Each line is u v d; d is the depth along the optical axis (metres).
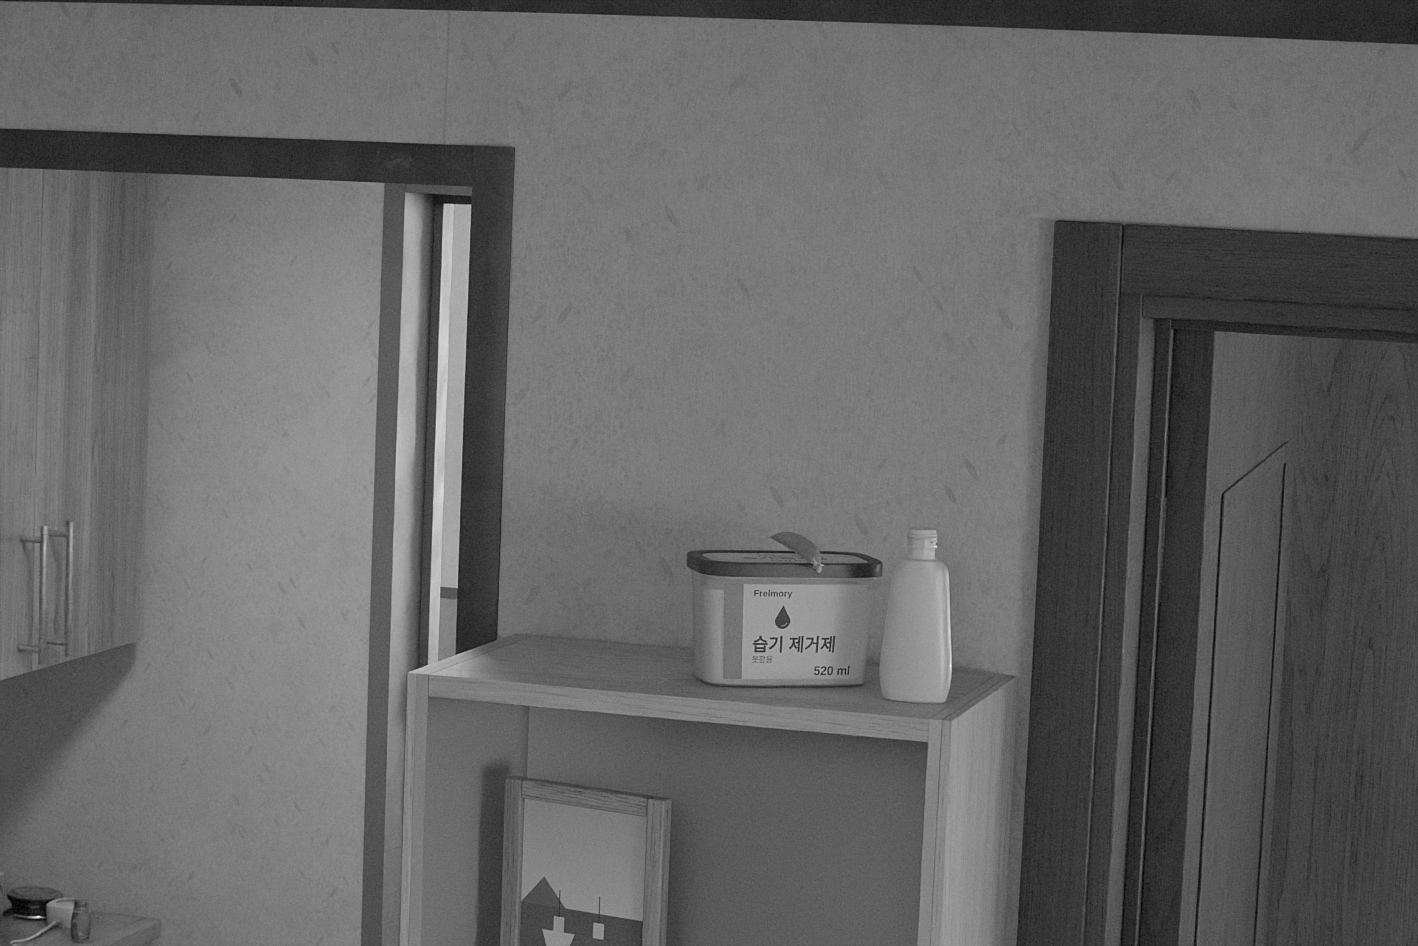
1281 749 4.046
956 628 2.861
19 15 3.064
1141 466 2.840
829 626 2.725
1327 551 4.012
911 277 2.849
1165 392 2.870
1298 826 4.047
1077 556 2.815
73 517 5.083
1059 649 2.825
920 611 2.665
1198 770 3.007
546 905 2.819
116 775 5.432
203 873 5.401
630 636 2.943
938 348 2.847
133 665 5.407
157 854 5.422
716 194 2.891
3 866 5.504
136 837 5.430
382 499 5.259
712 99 2.886
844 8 2.835
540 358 2.947
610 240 2.921
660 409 2.920
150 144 3.029
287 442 5.301
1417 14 2.688
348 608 5.294
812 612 2.720
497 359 2.952
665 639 2.935
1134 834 2.907
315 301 5.270
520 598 2.969
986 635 2.854
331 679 5.311
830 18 2.842
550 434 2.950
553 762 2.953
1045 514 2.820
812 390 2.881
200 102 3.019
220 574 5.351
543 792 2.806
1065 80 2.799
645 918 2.767
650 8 2.884
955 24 2.813
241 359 5.313
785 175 2.873
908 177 2.843
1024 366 2.828
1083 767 2.827
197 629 5.370
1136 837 2.906
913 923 2.873
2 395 4.844
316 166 2.984
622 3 2.890
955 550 2.856
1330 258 2.737
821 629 2.724
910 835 2.868
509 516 2.966
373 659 5.284
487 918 2.887
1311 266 2.742
